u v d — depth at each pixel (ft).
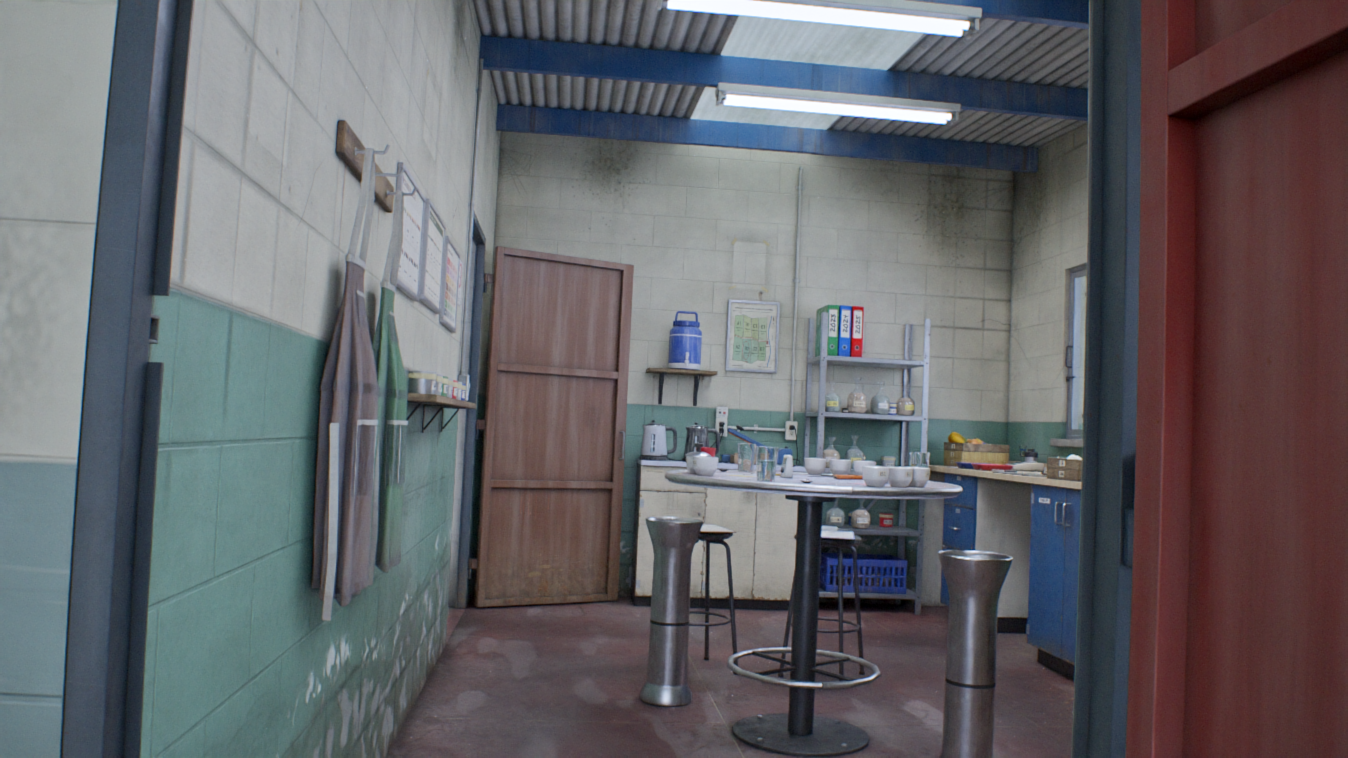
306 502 6.462
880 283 21.420
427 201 10.899
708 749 10.854
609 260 20.847
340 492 6.633
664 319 20.903
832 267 21.329
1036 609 15.660
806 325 21.207
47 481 2.717
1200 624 2.666
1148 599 2.759
